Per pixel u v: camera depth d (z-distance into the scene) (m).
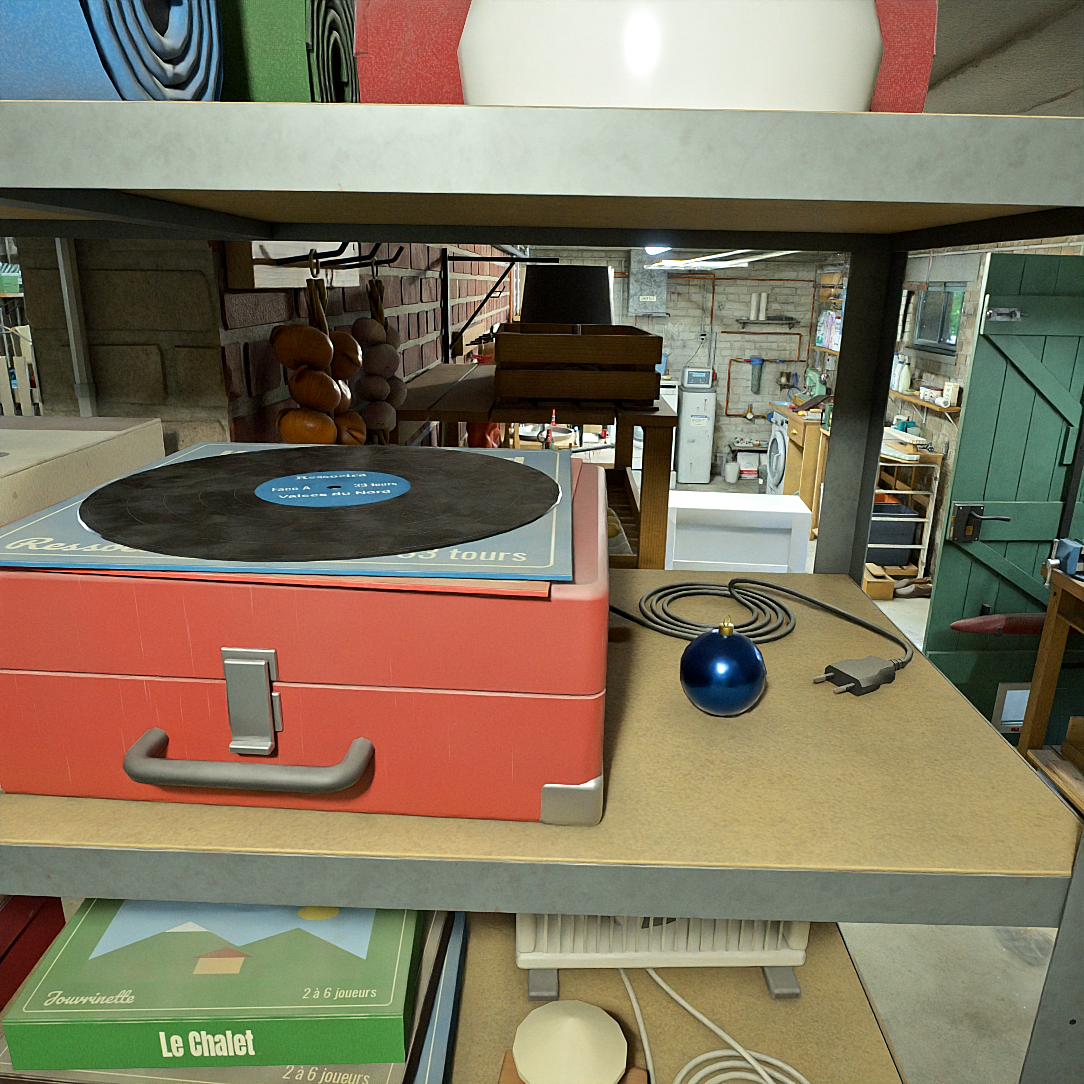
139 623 0.418
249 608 0.412
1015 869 0.414
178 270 0.795
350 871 0.418
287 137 0.318
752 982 0.768
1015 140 0.313
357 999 0.579
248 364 0.883
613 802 0.462
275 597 0.409
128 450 0.709
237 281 0.813
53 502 0.602
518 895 0.420
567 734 0.423
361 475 0.582
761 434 8.386
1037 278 2.909
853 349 0.778
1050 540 3.213
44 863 0.421
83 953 0.613
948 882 0.412
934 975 2.325
